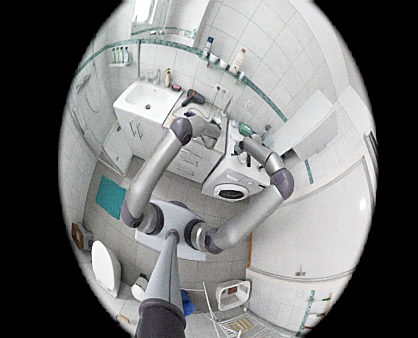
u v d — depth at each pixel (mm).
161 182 1233
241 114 1036
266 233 1282
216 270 1085
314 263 418
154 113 612
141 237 362
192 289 830
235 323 449
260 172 945
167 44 493
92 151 546
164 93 774
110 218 648
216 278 1028
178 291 70
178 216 515
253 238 1498
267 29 344
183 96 837
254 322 408
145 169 267
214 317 611
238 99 905
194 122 350
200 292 846
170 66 668
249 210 312
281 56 473
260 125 1095
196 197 1400
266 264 1032
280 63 524
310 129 615
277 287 634
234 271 1169
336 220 362
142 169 267
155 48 492
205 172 1119
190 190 1397
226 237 323
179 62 648
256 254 1291
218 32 449
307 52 314
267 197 280
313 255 480
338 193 418
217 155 844
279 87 694
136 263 645
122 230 710
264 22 306
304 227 744
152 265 754
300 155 868
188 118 343
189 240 447
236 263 1240
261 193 307
